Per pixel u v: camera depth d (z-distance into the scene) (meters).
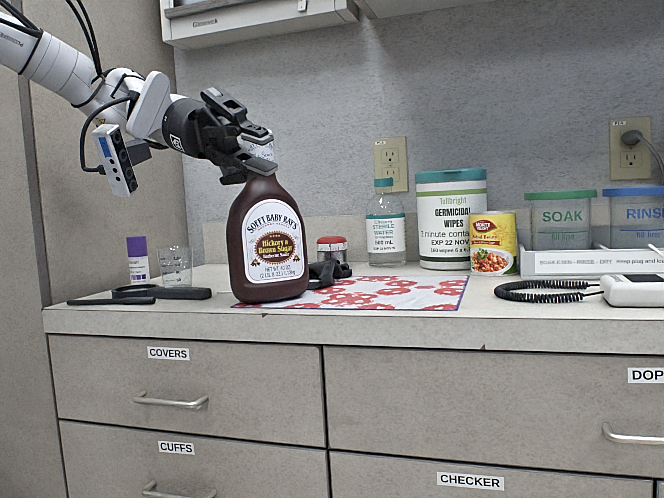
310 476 0.689
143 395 0.753
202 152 0.715
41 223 0.867
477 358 0.603
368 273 0.962
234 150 0.684
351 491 0.673
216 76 1.207
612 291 0.592
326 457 0.680
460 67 1.038
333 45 1.113
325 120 1.138
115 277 1.032
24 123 0.838
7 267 0.881
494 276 0.851
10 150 0.850
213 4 1.077
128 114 0.694
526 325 0.578
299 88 1.148
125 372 0.766
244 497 0.726
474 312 0.615
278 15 1.051
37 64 0.705
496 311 0.614
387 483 0.656
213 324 0.704
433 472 0.635
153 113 0.687
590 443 0.574
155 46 1.166
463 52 1.033
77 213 0.941
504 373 0.595
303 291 0.753
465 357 0.607
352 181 1.135
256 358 0.694
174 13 1.108
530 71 0.999
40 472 0.914
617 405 0.561
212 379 0.719
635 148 0.953
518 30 0.997
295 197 1.181
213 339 0.707
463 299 0.691
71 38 0.932
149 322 0.737
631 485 0.565
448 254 0.930
